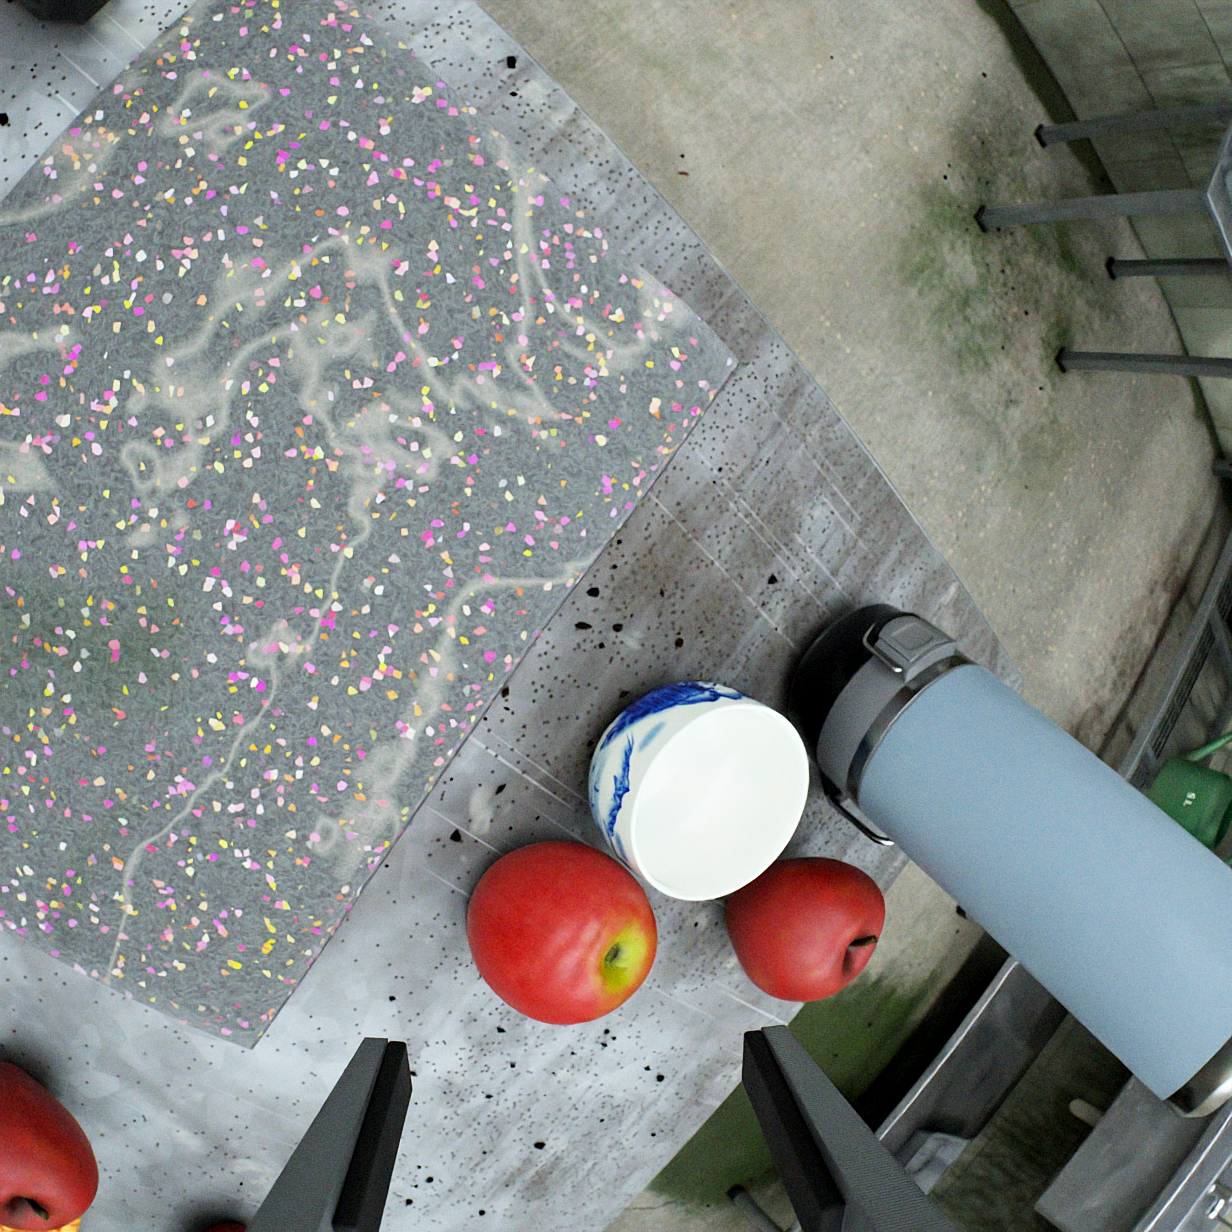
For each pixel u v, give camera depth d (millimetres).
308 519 271
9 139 198
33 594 231
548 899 289
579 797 345
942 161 1453
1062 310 1689
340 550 278
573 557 319
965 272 1526
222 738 270
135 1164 277
